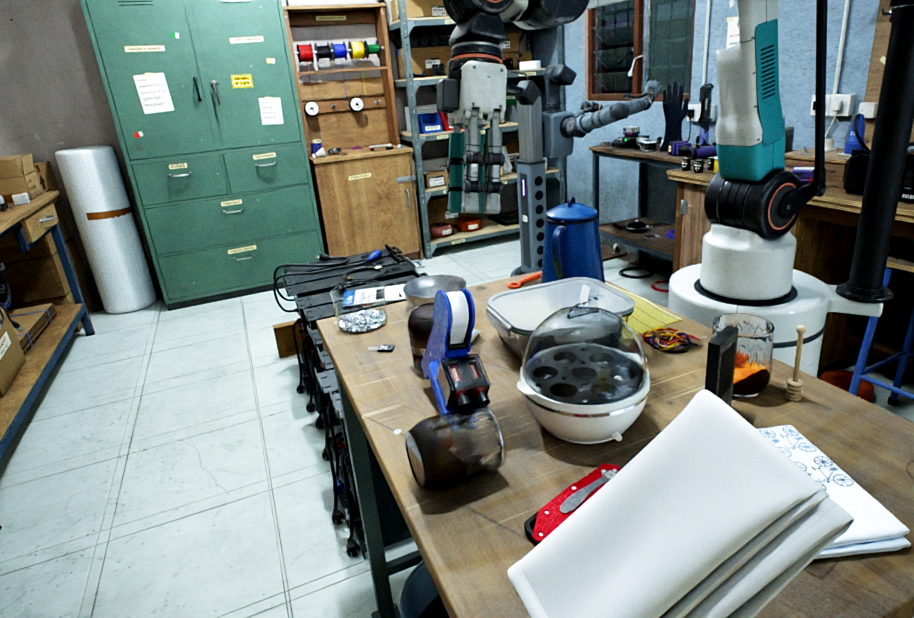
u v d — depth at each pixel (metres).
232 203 3.648
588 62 4.100
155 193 3.459
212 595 1.567
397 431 0.790
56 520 1.899
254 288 3.870
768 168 0.994
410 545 1.682
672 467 0.453
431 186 4.226
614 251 4.103
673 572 0.412
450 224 4.440
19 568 1.712
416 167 4.092
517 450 0.730
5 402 2.261
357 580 1.578
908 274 2.380
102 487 2.045
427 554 0.582
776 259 1.021
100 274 3.603
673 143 2.945
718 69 0.969
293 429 2.303
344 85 4.154
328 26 4.026
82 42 3.501
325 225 3.938
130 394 2.680
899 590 0.503
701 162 2.350
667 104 3.039
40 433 2.417
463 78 0.679
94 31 3.133
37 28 3.397
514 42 4.433
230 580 1.611
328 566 1.632
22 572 1.696
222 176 3.580
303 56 3.834
